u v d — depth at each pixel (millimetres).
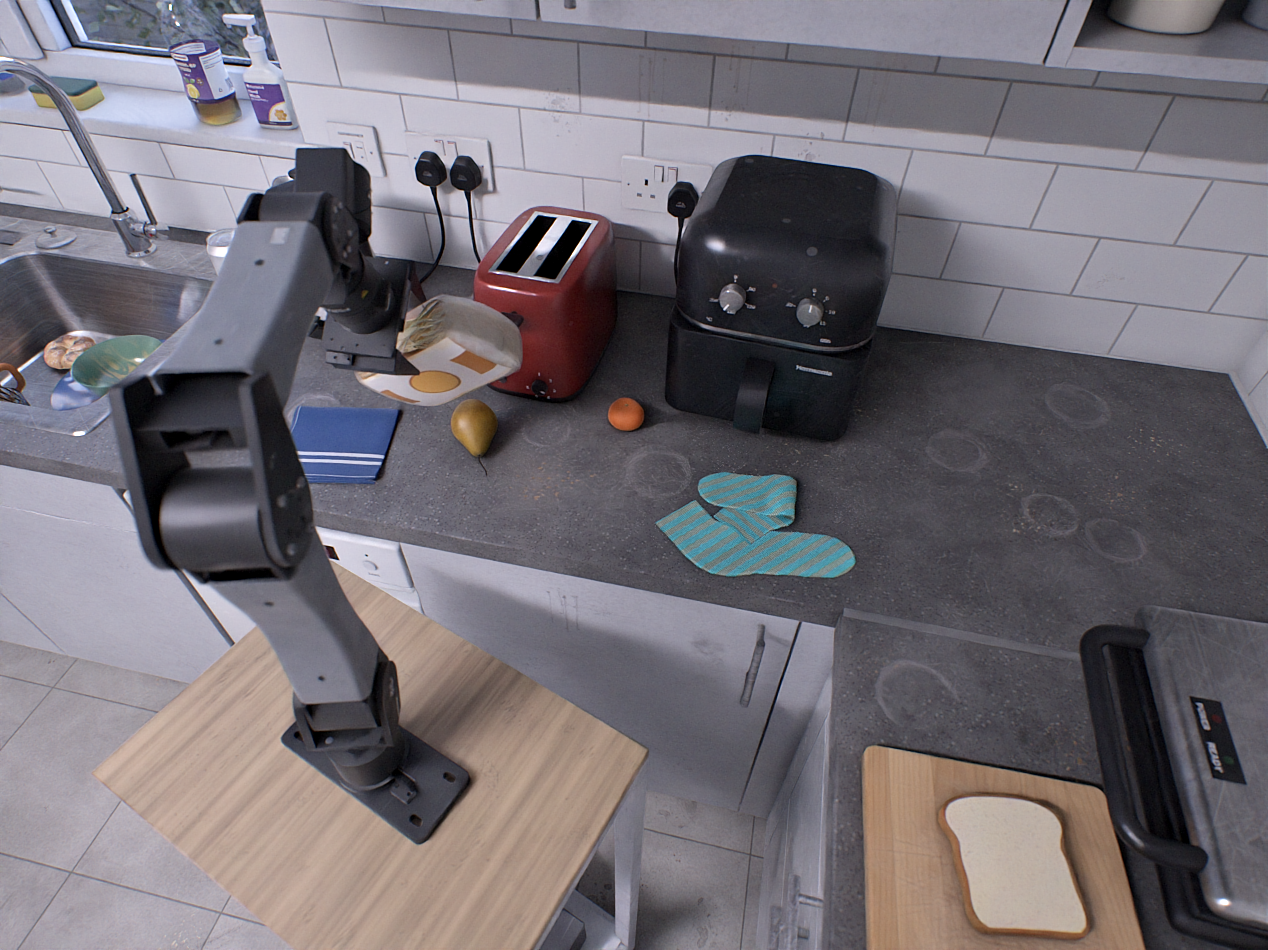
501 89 1140
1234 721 685
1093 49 683
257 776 727
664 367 1191
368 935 636
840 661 831
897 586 903
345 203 641
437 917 646
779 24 722
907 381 1177
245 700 781
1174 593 903
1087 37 704
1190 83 945
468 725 766
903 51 716
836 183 969
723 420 1106
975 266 1174
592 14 752
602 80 1098
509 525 958
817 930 805
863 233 879
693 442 1072
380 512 970
